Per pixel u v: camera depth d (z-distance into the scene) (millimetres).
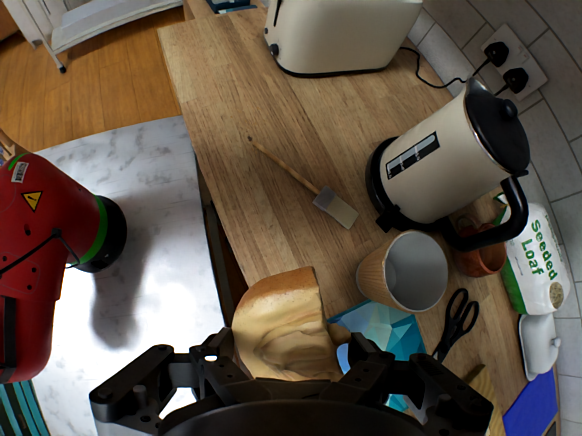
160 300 438
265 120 429
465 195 300
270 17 405
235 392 70
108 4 1132
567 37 242
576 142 313
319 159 430
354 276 393
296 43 384
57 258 257
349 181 430
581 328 365
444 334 391
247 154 408
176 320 436
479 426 57
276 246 382
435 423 67
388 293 279
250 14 495
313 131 441
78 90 1287
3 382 163
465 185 284
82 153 469
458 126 255
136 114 1326
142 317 424
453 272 430
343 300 381
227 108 422
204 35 457
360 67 476
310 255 388
